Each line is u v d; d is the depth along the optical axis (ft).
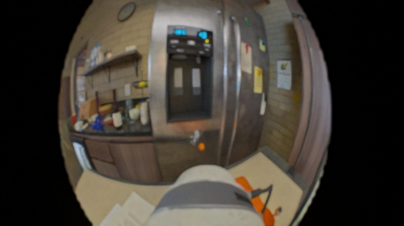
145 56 2.776
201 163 1.679
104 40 1.720
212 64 1.273
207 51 1.202
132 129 1.515
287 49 1.984
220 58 1.293
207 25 1.098
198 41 1.129
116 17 1.597
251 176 0.912
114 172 1.431
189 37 1.080
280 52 2.523
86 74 1.317
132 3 1.657
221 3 1.014
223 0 1.002
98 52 1.540
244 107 1.673
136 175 1.646
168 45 1.033
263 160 1.112
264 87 1.774
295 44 1.326
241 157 2.075
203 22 1.069
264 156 1.188
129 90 2.807
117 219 0.254
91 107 1.639
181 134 1.406
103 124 1.489
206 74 1.508
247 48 1.342
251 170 1.005
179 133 1.392
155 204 0.625
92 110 1.708
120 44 2.214
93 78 1.940
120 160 1.442
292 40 1.421
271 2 1.404
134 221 0.358
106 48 1.925
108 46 1.950
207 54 1.214
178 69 1.420
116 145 1.352
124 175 1.544
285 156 2.603
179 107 1.623
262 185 0.723
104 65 1.831
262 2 2.058
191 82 1.579
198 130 1.476
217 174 0.242
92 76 1.870
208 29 1.121
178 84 1.441
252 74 1.558
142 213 0.480
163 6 0.824
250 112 1.769
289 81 2.365
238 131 1.774
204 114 1.582
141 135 1.497
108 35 1.753
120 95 2.769
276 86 3.309
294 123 2.228
